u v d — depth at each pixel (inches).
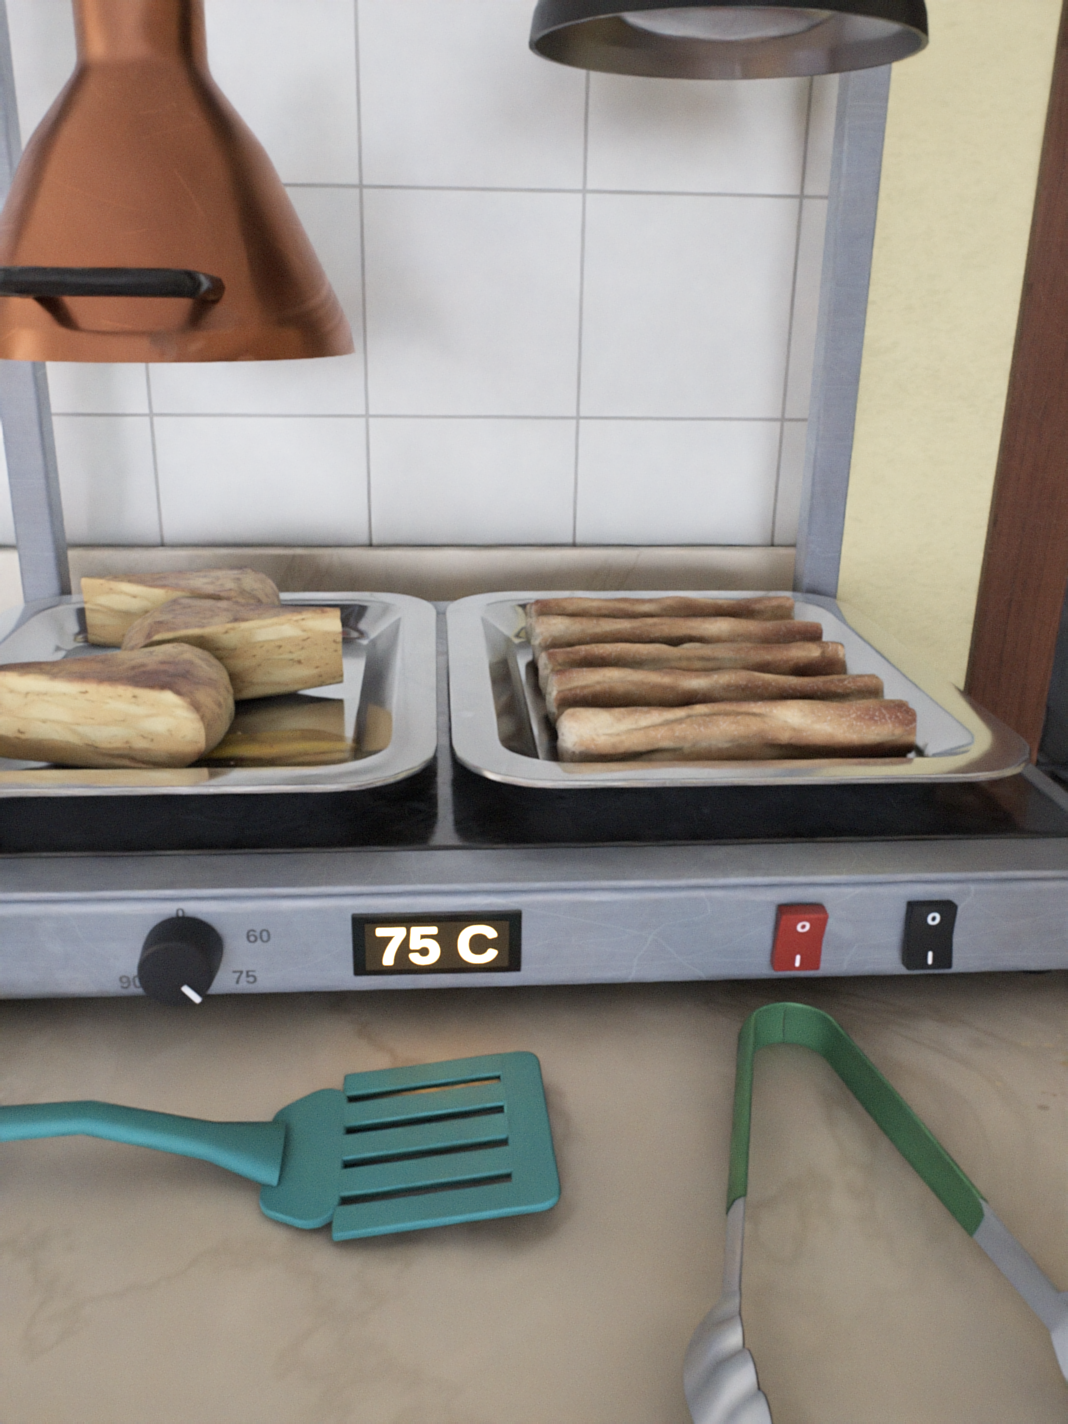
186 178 18.58
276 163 30.73
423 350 32.58
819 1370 11.98
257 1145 14.48
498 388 33.08
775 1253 13.43
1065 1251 13.51
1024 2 30.93
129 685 19.30
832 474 30.02
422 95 30.45
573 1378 11.85
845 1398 11.68
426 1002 18.01
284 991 17.26
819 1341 12.31
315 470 33.46
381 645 26.23
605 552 33.66
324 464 33.42
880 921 17.55
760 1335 12.37
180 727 19.27
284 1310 12.58
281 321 19.22
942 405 34.37
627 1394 11.69
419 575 33.47
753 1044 15.98
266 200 19.57
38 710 19.78
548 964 17.37
